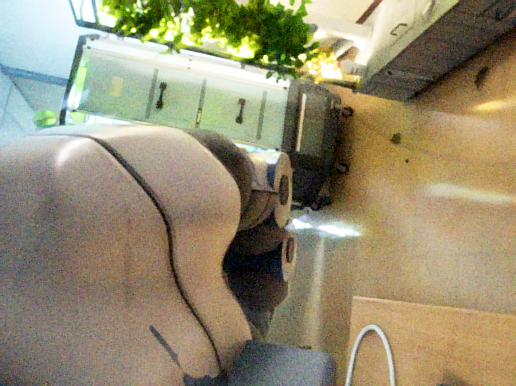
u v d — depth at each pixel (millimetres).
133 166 83
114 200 78
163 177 85
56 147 80
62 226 72
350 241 2733
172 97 2810
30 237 72
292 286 3676
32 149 81
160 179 85
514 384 394
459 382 461
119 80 2785
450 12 1605
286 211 145
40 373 65
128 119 2738
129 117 2746
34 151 80
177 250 84
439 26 1704
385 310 626
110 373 68
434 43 1815
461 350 466
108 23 3529
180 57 2897
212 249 90
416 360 537
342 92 3334
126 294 77
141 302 78
